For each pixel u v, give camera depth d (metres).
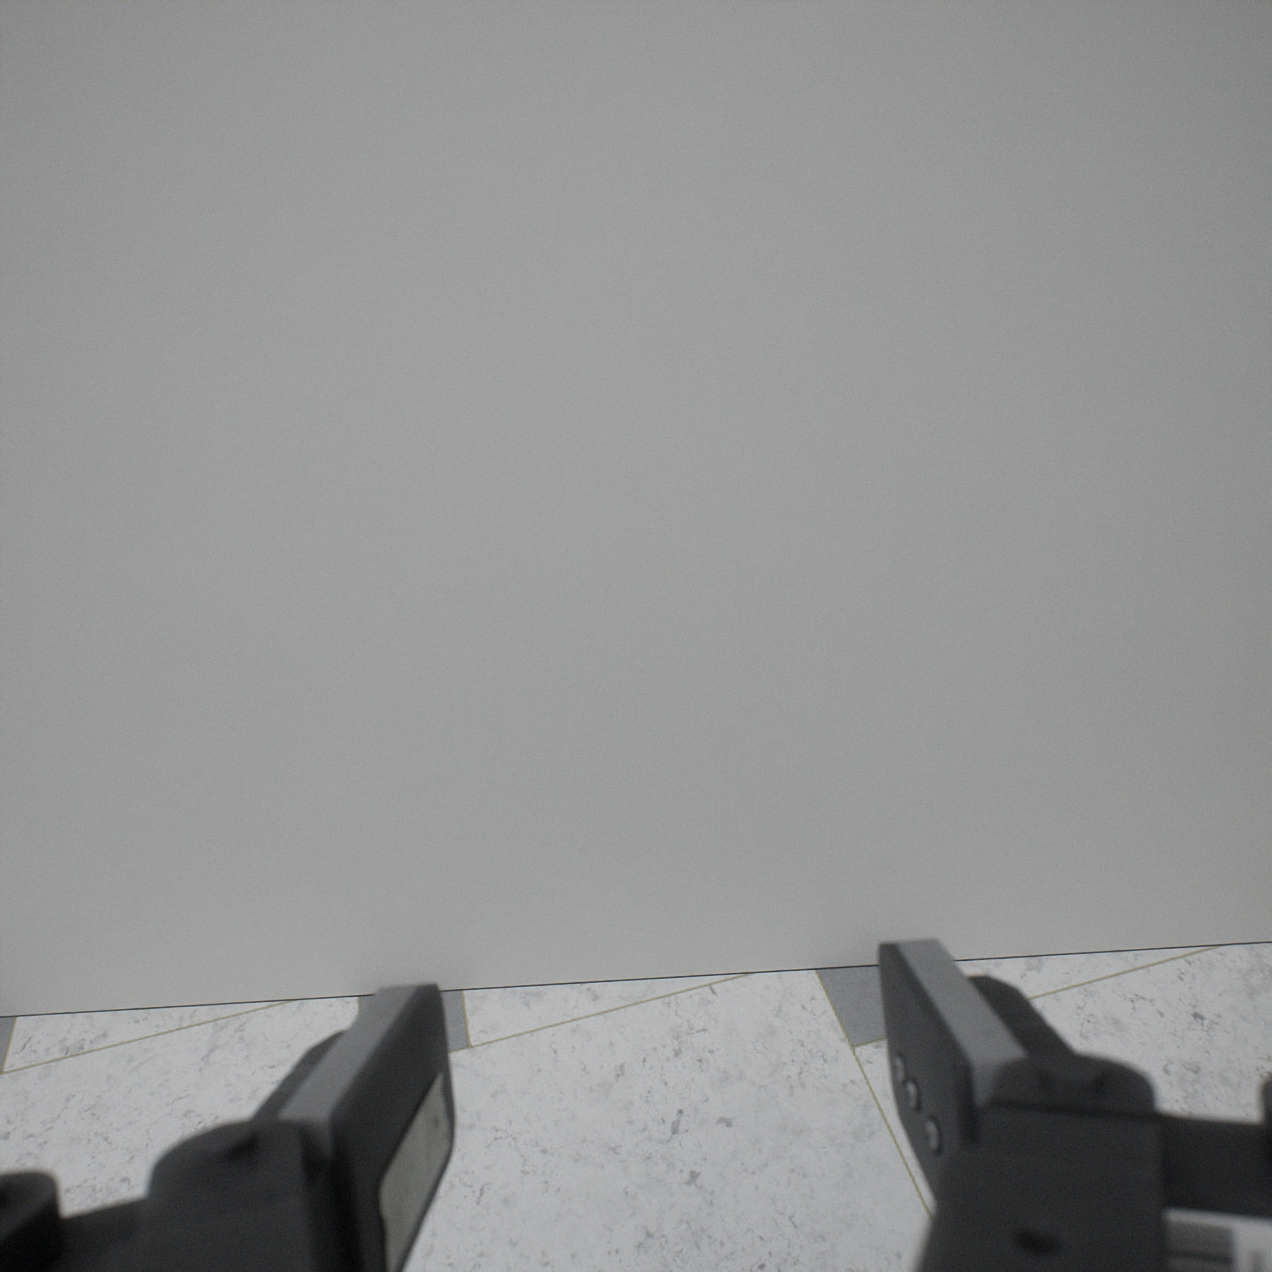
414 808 0.289
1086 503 0.233
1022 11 0.175
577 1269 0.271
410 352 0.210
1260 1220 0.075
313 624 0.250
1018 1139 0.077
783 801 0.289
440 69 0.179
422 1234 0.280
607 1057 0.317
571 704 0.267
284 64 0.178
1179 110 0.185
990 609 0.250
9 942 0.322
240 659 0.256
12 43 0.176
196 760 0.276
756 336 0.209
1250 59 0.180
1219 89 0.183
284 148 0.186
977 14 0.175
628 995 0.334
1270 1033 0.307
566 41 0.177
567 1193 0.286
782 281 0.202
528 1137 0.299
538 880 0.308
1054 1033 0.105
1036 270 0.201
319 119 0.184
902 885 0.311
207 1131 0.089
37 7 0.173
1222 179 0.192
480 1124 0.304
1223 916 0.323
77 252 0.197
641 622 0.251
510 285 0.202
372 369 0.212
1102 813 0.294
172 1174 0.085
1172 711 0.271
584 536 0.236
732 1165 0.289
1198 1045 0.306
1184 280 0.203
